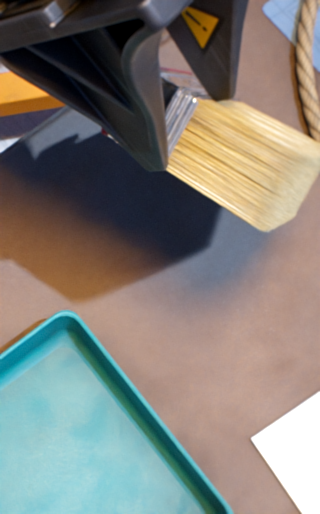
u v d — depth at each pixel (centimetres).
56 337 63.6
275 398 62.9
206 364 63.5
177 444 60.1
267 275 64.5
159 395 63.2
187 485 61.6
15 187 66.3
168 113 48.5
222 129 48.0
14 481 62.2
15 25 43.1
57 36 41.8
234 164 48.0
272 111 66.7
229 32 46.8
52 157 66.6
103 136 66.8
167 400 63.2
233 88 49.4
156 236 65.3
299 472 61.7
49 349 63.6
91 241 65.4
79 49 44.9
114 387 62.9
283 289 64.2
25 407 63.0
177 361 63.6
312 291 64.1
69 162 66.5
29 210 66.0
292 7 68.0
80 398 63.0
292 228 65.0
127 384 61.1
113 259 65.1
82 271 65.0
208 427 62.7
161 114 45.6
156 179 66.0
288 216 54.1
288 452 62.0
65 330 63.5
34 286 65.0
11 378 63.4
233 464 62.2
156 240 65.2
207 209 65.5
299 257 64.6
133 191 65.9
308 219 65.1
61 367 63.4
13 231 65.8
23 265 65.3
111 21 38.9
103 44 43.8
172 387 63.3
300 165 49.0
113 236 65.4
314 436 62.1
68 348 63.7
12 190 66.3
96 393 63.0
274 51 67.5
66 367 63.4
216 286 64.5
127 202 65.8
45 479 62.1
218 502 59.8
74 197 66.0
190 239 65.1
